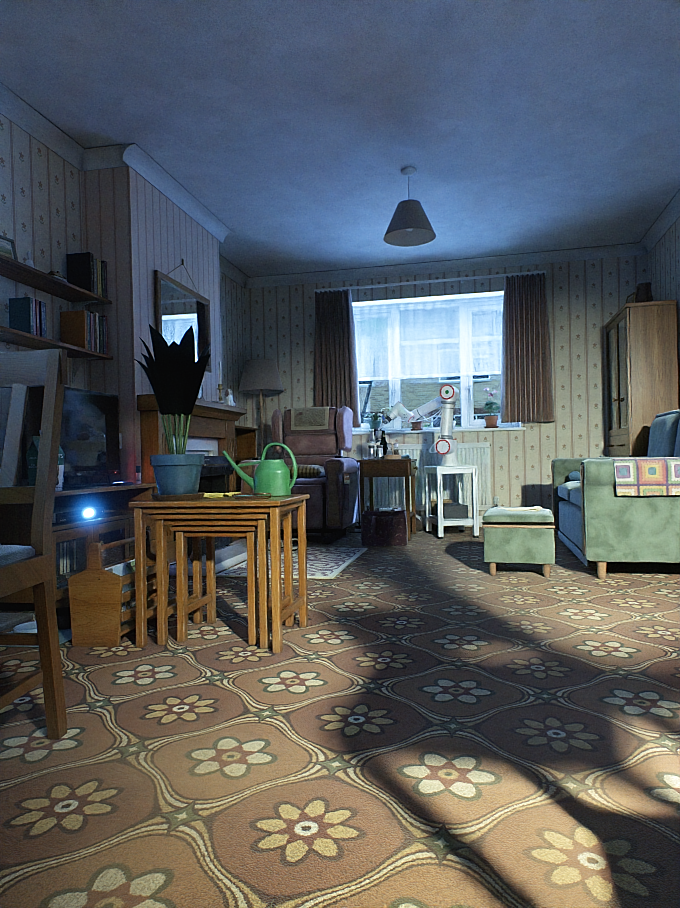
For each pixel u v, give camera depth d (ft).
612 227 16.466
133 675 6.316
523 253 18.324
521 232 16.621
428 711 5.256
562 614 8.343
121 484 10.683
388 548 14.660
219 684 5.994
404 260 18.698
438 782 4.125
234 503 6.949
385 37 8.879
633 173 13.358
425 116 10.903
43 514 4.763
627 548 10.427
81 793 4.110
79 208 12.032
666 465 10.220
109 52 9.110
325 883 3.188
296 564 12.531
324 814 3.787
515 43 9.089
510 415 18.505
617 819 3.700
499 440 18.700
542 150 12.225
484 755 4.481
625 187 14.038
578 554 11.861
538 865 3.300
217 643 7.333
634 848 3.436
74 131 11.207
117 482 10.840
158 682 6.096
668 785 4.068
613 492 10.486
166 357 7.233
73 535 9.277
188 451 13.889
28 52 9.110
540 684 5.830
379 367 19.588
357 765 4.368
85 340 11.120
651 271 17.559
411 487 17.309
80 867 3.374
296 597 9.664
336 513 15.243
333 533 16.311
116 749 4.711
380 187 13.660
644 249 17.871
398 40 8.948
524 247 17.819
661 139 11.974
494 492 18.723
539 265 18.491
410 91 10.163
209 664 6.587
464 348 19.570
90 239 12.070
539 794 3.969
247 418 20.334
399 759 4.442
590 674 6.077
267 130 11.242
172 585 10.842
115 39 8.841
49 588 4.811
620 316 16.105
